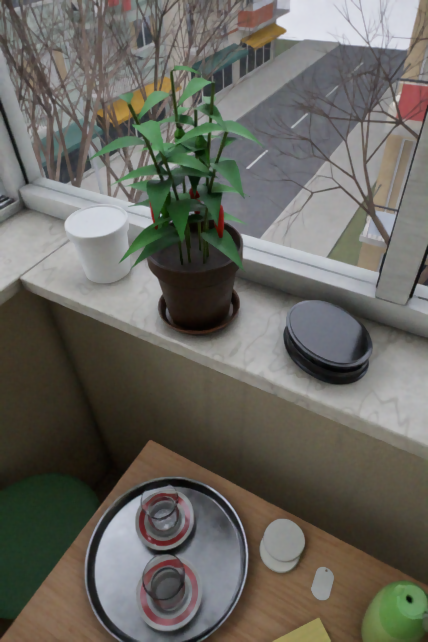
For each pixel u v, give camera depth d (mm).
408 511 810
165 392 1001
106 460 1500
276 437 881
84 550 772
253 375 617
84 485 1038
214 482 851
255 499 825
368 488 829
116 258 741
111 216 739
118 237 713
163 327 688
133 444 1309
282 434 863
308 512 1013
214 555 756
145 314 710
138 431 1226
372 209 11161
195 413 991
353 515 919
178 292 614
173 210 526
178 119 545
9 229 906
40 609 711
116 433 1323
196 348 654
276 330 674
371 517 888
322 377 601
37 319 1007
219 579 729
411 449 546
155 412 1094
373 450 750
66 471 1311
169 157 516
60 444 1241
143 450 905
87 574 728
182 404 995
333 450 809
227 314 691
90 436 1363
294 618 690
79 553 769
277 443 893
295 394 595
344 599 705
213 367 655
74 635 685
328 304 657
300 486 956
